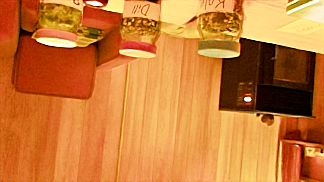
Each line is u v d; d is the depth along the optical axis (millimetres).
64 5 467
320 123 3343
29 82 2368
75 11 477
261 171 3432
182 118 3134
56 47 2402
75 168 2775
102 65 2503
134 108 2971
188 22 629
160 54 3075
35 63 2362
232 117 3329
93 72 2542
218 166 3256
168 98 3090
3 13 1786
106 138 2874
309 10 359
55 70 2415
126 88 2928
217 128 3265
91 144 2828
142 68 3009
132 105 2966
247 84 2659
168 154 3073
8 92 2612
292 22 567
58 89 2446
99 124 2857
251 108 2584
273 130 3502
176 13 582
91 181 2818
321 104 3358
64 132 2752
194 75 3193
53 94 2467
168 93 3091
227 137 3301
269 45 2579
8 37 1808
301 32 616
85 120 2816
